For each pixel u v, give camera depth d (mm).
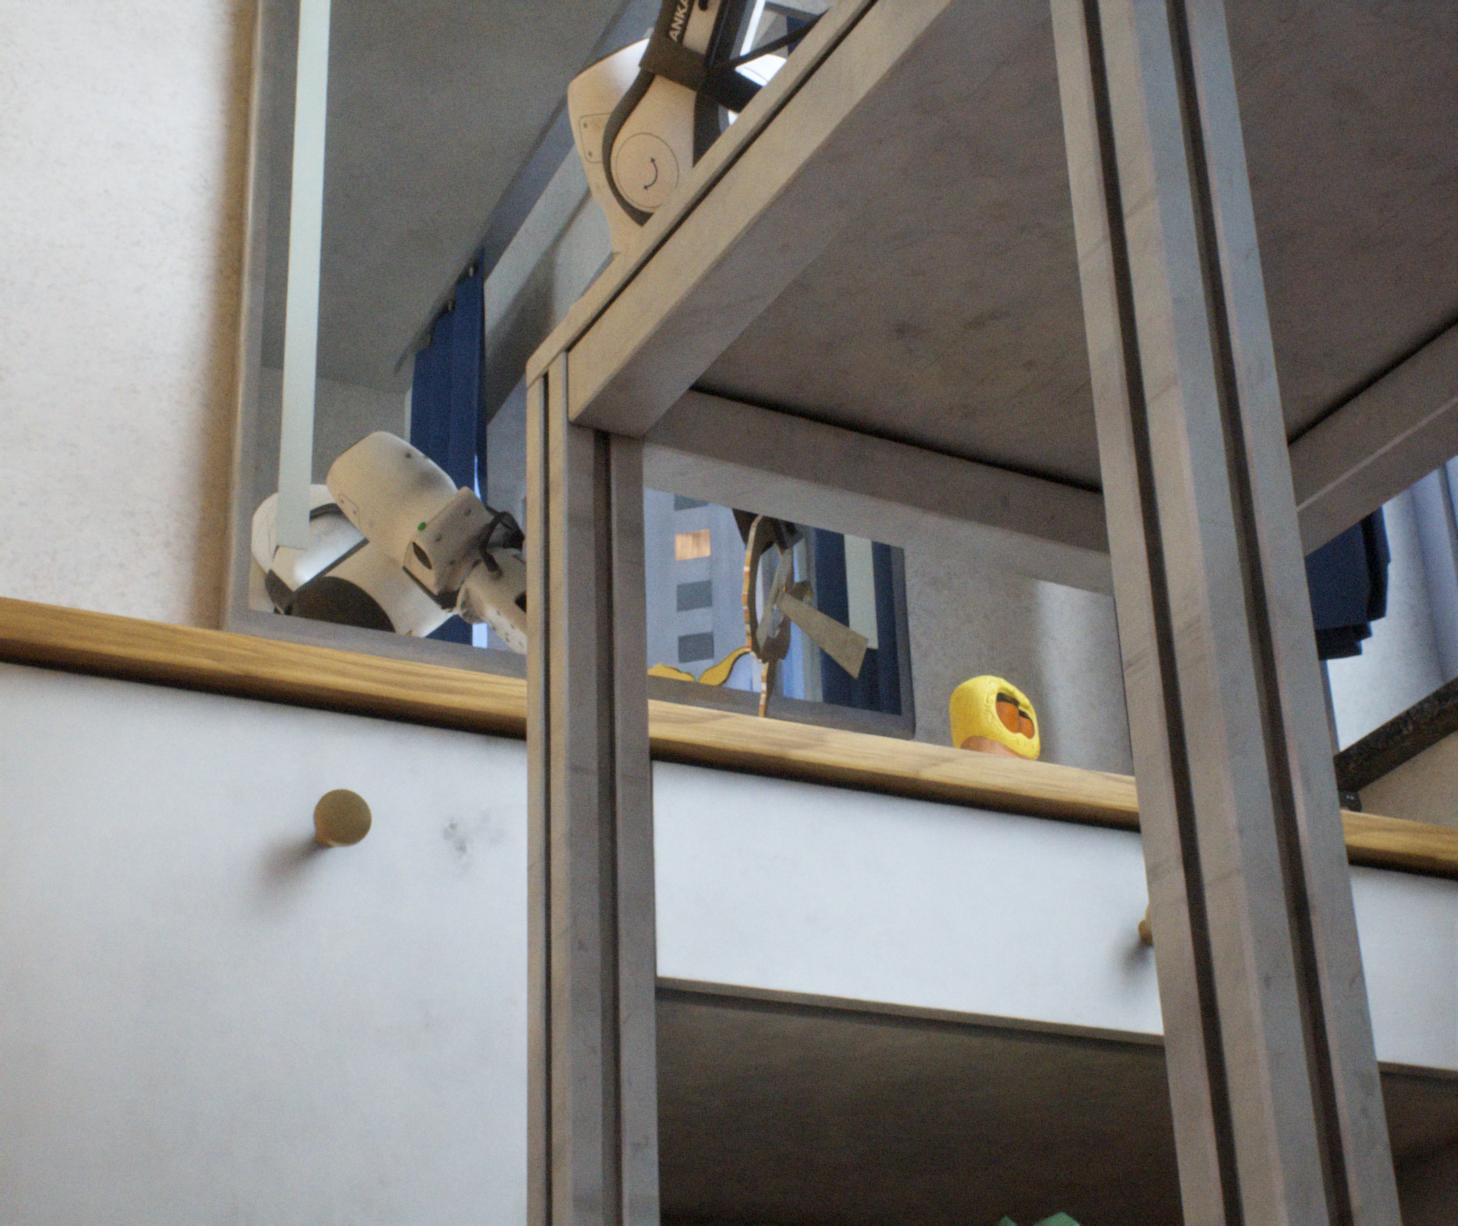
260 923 1372
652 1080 1074
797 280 1165
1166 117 824
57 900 1333
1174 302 791
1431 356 1219
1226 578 753
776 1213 1894
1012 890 1575
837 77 1015
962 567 2267
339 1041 1362
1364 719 2082
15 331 1988
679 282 1111
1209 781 727
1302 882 722
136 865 1357
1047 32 1022
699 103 1736
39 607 1377
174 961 1344
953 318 1196
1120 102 832
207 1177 1305
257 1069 1338
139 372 2016
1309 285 1182
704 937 1476
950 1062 1595
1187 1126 708
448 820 1441
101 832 1357
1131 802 1618
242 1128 1322
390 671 1445
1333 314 1204
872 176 1035
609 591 1170
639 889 1108
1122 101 831
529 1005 1103
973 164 1095
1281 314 1202
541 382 1225
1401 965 1674
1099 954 1582
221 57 2172
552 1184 1050
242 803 1396
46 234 2034
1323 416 1283
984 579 2272
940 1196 1868
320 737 1430
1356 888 1685
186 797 1384
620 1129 1061
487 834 1447
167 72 2144
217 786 1394
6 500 1926
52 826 1348
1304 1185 676
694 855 1495
